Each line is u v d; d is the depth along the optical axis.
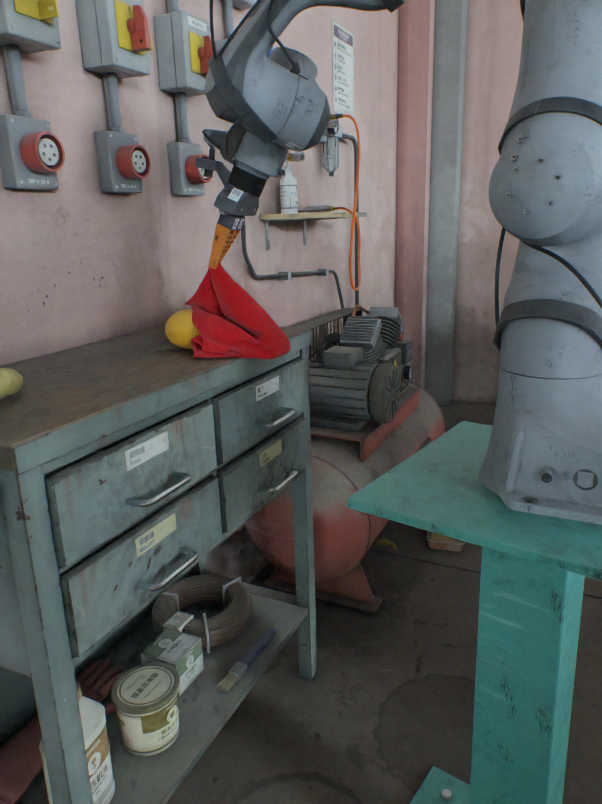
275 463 1.215
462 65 3.211
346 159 2.317
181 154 1.386
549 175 0.547
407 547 2.113
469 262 3.529
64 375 0.967
